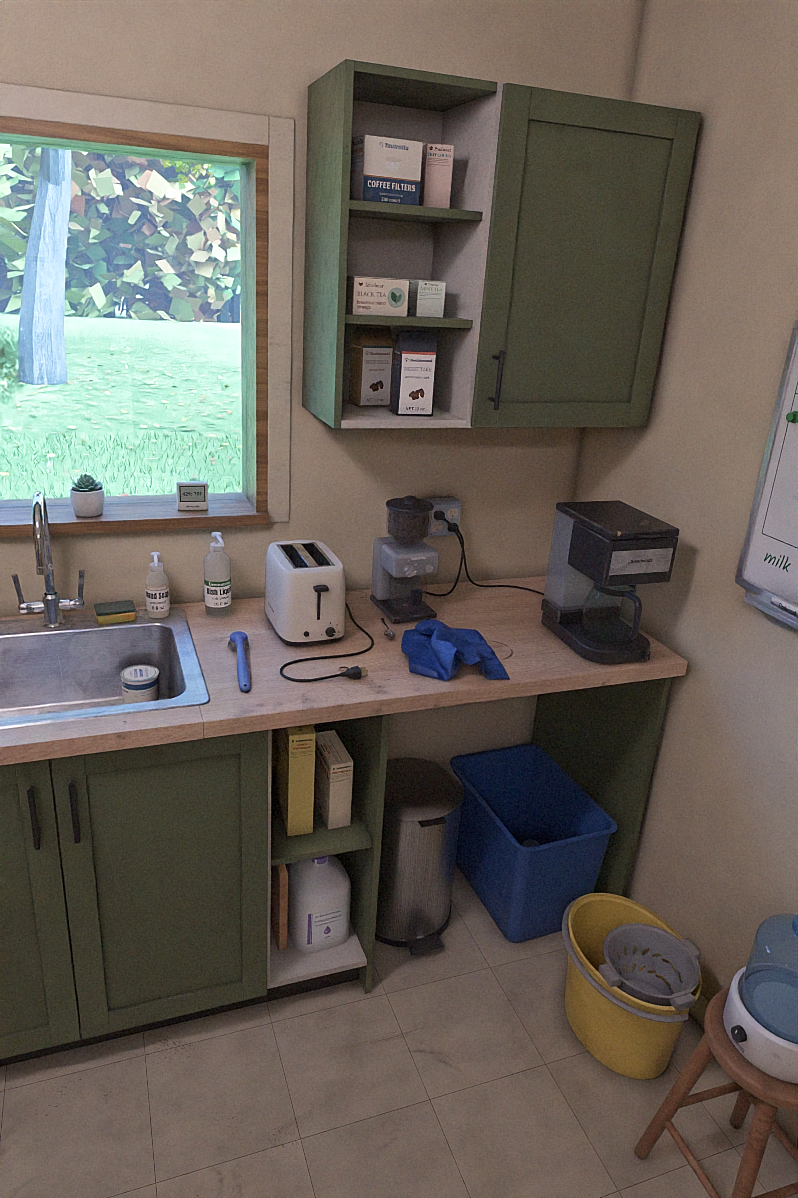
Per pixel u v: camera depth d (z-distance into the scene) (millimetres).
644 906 2111
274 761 2163
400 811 2133
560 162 1781
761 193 1723
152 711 1646
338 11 1806
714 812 1997
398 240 2018
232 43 1761
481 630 2118
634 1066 1927
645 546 1878
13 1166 1678
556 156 1773
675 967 1972
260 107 1823
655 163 1855
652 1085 1933
